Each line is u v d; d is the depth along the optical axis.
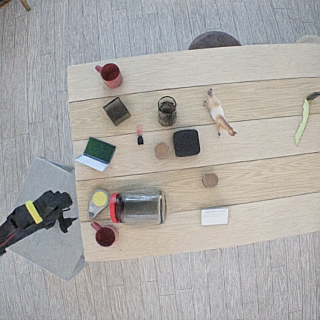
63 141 2.182
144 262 2.093
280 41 2.210
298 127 1.406
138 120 1.428
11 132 2.199
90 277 2.092
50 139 2.186
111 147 1.408
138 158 1.412
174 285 2.073
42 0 2.294
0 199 2.157
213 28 2.230
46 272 2.101
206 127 1.417
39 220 1.064
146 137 1.420
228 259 2.080
